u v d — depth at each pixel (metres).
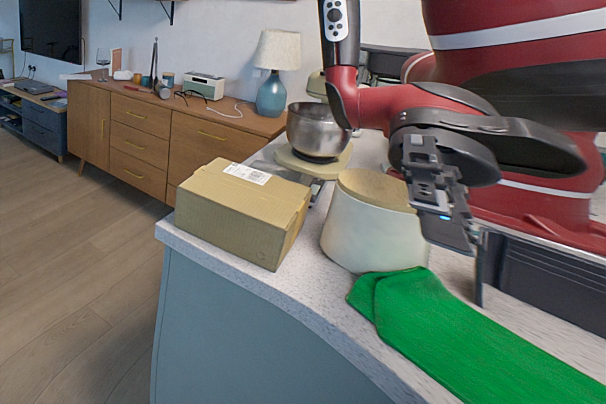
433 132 0.487
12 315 1.468
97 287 1.665
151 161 2.072
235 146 1.659
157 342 0.838
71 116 2.588
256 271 0.622
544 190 0.798
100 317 1.484
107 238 2.032
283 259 0.646
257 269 0.627
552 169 0.481
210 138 1.752
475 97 0.556
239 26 1.995
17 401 1.167
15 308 1.509
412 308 0.566
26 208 2.299
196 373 0.757
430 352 0.520
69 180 2.661
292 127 1.007
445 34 0.651
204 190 0.719
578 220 0.811
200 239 0.721
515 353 0.561
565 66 0.613
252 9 1.924
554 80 0.620
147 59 2.528
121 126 2.211
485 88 0.648
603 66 0.609
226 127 1.678
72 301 1.572
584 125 0.641
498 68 0.632
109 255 1.894
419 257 0.580
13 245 1.944
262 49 1.666
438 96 0.555
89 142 2.481
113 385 1.199
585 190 0.799
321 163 0.982
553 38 0.608
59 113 2.757
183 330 0.764
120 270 1.784
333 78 0.691
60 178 2.686
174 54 2.351
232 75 2.075
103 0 2.757
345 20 0.692
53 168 2.838
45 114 2.876
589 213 0.818
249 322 0.630
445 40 0.654
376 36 1.501
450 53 0.657
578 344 0.617
